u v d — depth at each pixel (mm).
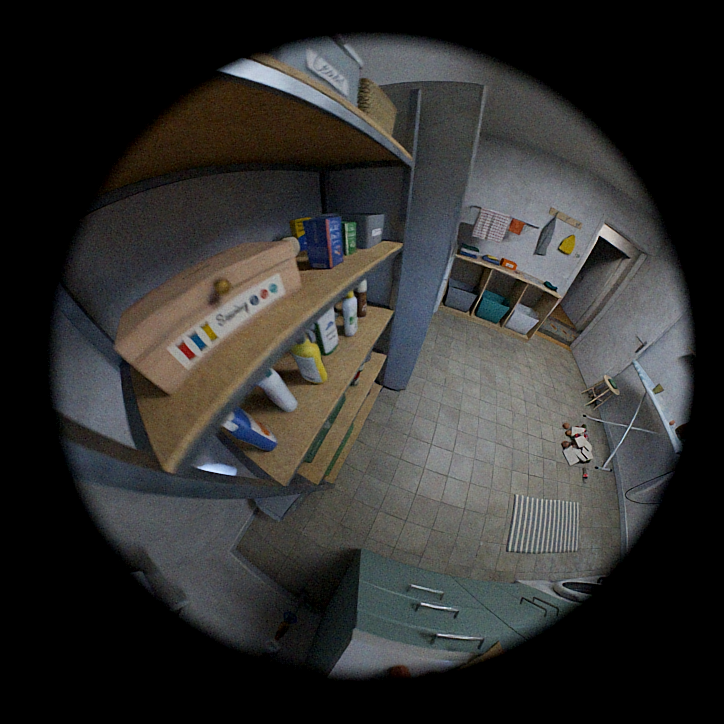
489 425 1300
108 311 132
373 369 1052
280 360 620
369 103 165
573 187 754
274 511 652
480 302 2106
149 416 120
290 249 243
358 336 719
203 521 416
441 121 263
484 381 1619
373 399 1348
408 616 209
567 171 679
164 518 249
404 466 1111
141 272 177
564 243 1197
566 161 611
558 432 1171
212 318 174
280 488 330
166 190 144
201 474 144
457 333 2118
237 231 357
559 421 1249
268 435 380
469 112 208
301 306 269
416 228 591
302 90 61
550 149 603
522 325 1977
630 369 889
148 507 206
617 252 1302
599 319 1463
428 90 189
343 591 409
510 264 1692
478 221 1416
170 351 132
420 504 928
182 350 147
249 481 241
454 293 2185
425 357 1819
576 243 1131
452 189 428
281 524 789
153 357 114
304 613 367
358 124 145
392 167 412
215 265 186
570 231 1095
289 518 825
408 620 192
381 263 476
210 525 451
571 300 2838
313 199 542
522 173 990
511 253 1719
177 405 138
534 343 2090
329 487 869
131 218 111
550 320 2641
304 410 494
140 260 166
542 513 728
